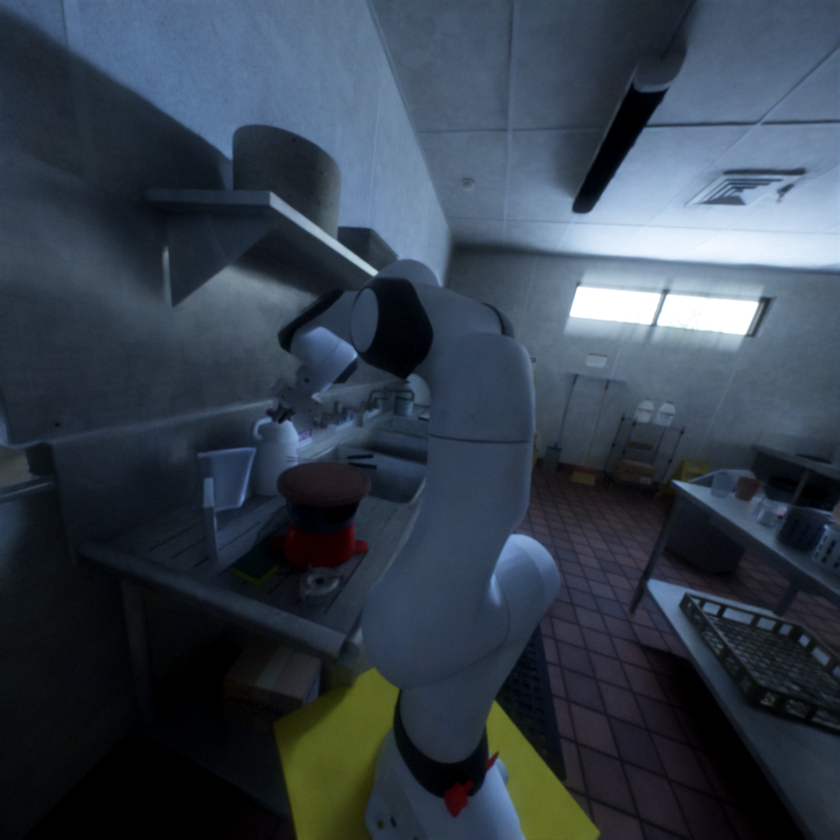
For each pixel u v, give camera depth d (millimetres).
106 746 856
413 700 352
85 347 626
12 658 623
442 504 294
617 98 1498
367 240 1093
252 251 968
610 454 4001
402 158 1862
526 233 3176
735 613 1639
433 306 312
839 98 1345
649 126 1635
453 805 319
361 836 372
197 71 715
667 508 3535
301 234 729
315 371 690
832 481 3381
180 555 702
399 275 390
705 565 2370
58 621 685
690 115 1534
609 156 1750
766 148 1669
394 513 1009
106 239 621
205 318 862
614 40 1243
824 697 1222
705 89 1391
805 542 1099
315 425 1477
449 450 288
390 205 1843
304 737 456
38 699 681
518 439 279
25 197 511
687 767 1144
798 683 1267
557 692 1344
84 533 667
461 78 1512
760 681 1265
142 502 773
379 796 400
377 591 290
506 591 310
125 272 663
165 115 674
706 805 1046
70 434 633
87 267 603
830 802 908
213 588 589
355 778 421
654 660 1567
